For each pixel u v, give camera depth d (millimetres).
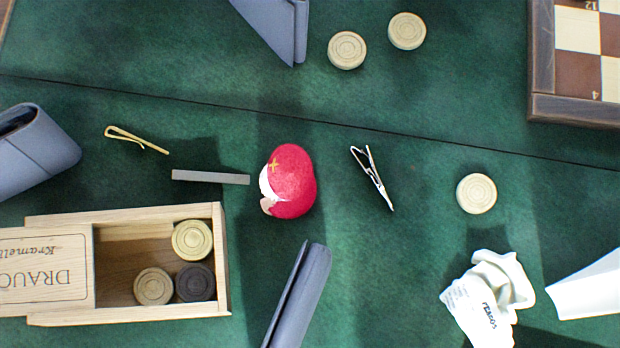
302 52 552
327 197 550
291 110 566
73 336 525
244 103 567
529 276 537
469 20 585
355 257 540
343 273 537
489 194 543
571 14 576
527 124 564
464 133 562
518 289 523
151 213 504
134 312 488
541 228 545
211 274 515
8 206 547
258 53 577
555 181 554
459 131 563
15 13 585
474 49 579
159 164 556
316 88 570
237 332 527
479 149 559
